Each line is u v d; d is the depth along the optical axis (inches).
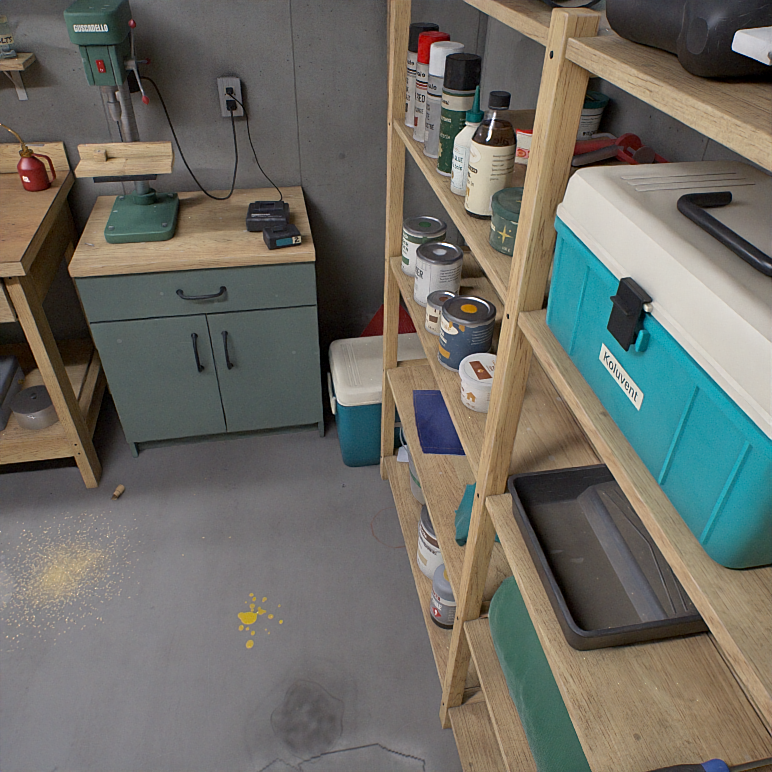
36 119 79.31
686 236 21.96
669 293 20.97
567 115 26.79
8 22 72.70
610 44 23.81
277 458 91.85
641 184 25.62
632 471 23.90
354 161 89.80
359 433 86.23
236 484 87.79
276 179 89.38
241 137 85.05
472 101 44.06
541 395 49.67
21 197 75.74
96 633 70.26
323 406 101.05
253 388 86.59
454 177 43.95
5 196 75.89
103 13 62.32
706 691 31.68
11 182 79.30
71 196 85.78
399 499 80.09
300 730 62.69
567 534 38.99
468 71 42.75
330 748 61.45
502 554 55.87
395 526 82.63
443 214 97.33
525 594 35.87
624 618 34.61
